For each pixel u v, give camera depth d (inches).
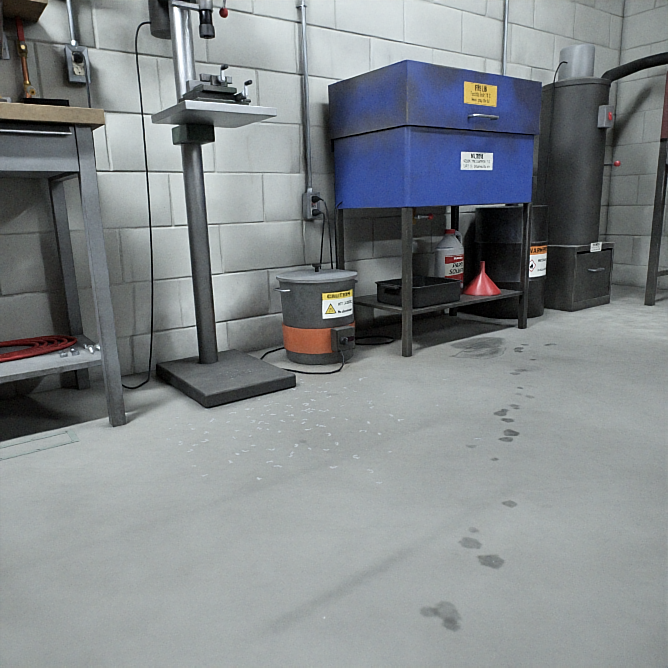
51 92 73.17
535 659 30.16
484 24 116.88
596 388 72.65
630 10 144.00
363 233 107.25
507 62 122.98
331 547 40.59
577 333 102.48
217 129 87.04
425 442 57.88
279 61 91.26
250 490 49.14
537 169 127.79
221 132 87.51
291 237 98.08
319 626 33.00
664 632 31.75
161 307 86.53
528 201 101.71
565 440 57.33
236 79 87.53
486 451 55.37
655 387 72.35
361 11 98.80
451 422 62.92
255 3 87.25
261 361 82.96
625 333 101.38
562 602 34.35
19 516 46.06
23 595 36.48
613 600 34.39
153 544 41.62
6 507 47.54
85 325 80.42
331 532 42.45
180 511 46.07
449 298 95.95
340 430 61.64
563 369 81.16
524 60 125.97
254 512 45.57
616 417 62.90
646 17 141.19
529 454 54.43
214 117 68.33
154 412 68.89
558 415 64.00
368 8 99.55
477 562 38.40
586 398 69.14
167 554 40.36
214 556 39.96
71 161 57.43
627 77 147.09
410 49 106.61
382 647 31.29
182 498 48.13
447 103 85.56
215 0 83.60
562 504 45.35
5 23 69.10
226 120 70.94
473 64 116.89
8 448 59.57
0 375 58.71
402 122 82.17
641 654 30.27
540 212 112.45
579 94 115.63
